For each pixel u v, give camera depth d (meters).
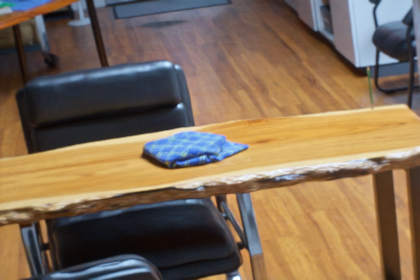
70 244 3.103
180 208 3.257
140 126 3.399
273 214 4.307
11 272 4.052
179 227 3.127
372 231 4.033
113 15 8.613
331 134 3.072
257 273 3.122
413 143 2.919
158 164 2.998
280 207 4.368
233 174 2.853
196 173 2.893
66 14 8.873
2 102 6.443
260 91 6.018
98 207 2.820
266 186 2.839
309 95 5.835
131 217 3.222
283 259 3.892
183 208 3.255
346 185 4.513
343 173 2.839
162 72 3.375
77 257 3.042
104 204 2.822
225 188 2.828
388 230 3.421
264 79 6.248
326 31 6.778
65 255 3.056
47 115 3.340
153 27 7.986
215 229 3.108
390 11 5.844
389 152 2.874
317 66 6.391
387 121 3.125
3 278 4.006
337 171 2.832
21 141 5.641
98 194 2.825
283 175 2.835
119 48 7.450
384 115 3.182
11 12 5.561
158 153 2.992
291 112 5.578
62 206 2.792
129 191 2.820
